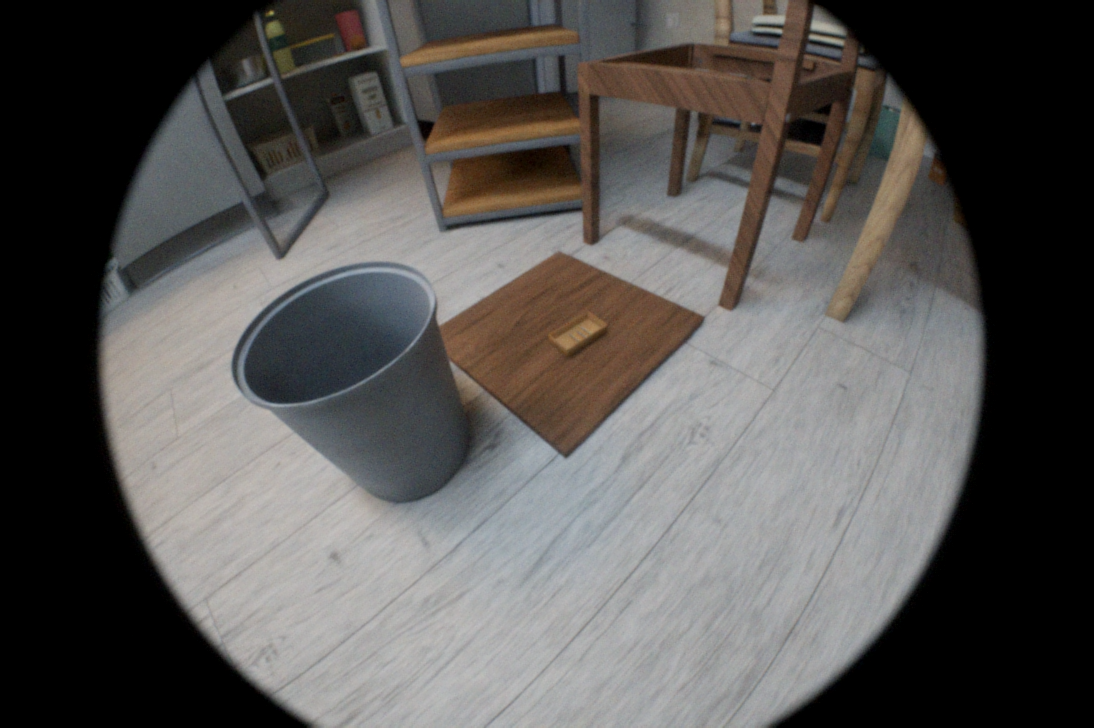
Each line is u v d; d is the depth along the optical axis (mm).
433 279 999
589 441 624
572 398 665
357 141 1728
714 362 714
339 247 1185
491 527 541
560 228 1122
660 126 1733
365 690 404
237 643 435
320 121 1796
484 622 455
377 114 1733
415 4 1087
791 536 485
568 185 1178
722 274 898
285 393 493
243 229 1391
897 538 454
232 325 956
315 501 590
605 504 549
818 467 548
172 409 761
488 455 623
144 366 881
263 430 700
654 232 1058
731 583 457
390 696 399
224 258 1252
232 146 1187
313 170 1429
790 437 589
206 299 1071
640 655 414
